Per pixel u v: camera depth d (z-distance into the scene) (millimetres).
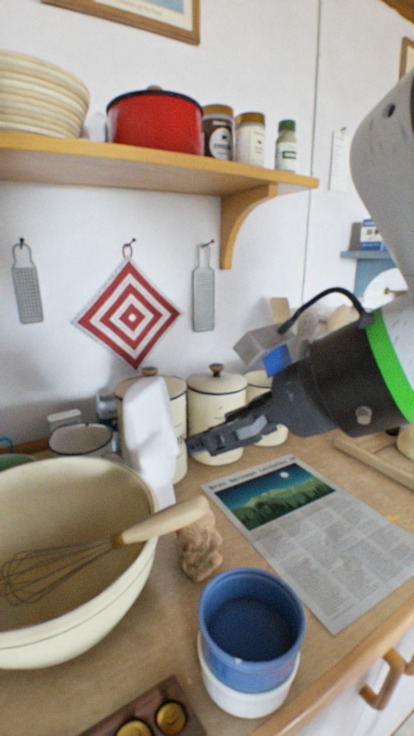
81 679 298
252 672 236
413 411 244
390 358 238
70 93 410
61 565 411
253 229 816
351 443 670
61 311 650
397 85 178
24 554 410
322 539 461
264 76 713
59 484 448
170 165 490
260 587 319
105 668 308
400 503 526
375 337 248
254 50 683
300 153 813
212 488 574
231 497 551
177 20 581
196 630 345
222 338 866
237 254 814
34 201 572
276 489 568
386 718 635
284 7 685
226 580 315
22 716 266
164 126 483
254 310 892
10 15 470
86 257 644
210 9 613
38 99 384
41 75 371
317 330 828
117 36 553
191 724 248
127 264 680
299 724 269
